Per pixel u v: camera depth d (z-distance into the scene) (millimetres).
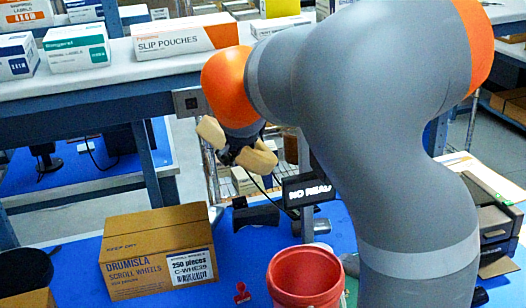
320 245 1263
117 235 1291
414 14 400
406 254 473
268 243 1443
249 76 623
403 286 491
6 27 1569
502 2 1338
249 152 1073
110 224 1336
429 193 445
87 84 1017
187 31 1089
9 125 1297
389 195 437
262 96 601
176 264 1255
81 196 1829
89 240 1518
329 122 406
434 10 407
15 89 984
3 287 1303
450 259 472
